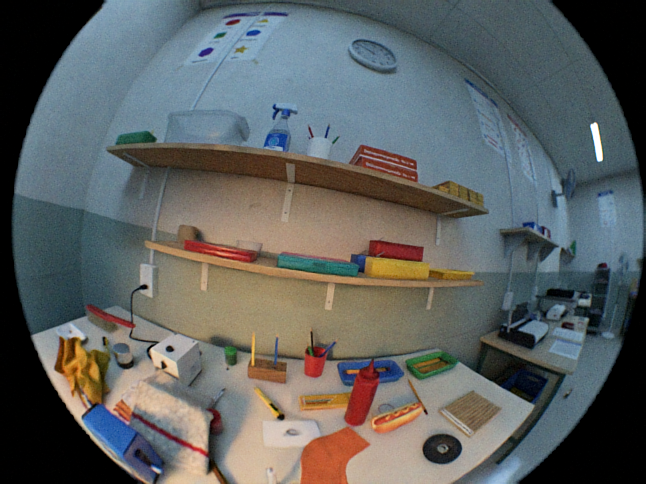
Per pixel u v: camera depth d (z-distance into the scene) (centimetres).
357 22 80.0
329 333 62.6
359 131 70.7
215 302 55.9
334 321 63.3
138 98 50.6
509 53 59.3
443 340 72.2
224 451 14.0
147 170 52.3
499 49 62.7
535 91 74.9
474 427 17.9
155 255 52.0
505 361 86.3
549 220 114.7
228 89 61.5
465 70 98.9
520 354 45.1
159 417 11.1
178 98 56.4
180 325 51.8
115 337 26.9
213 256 40.0
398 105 76.3
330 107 69.2
